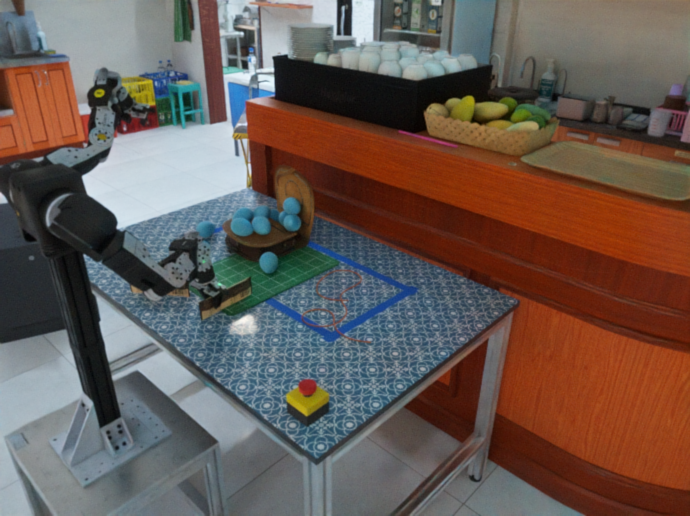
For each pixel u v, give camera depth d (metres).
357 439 1.266
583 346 1.704
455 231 1.884
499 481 2.027
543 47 3.579
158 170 4.913
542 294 1.735
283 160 2.381
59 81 5.043
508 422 2.001
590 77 3.446
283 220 1.973
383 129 1.984
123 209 4.153
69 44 5.525
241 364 1.412
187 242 1.399
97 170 4.896
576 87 3.522
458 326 1.568
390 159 1.923
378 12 3.593
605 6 3.259
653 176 1.573
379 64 2.067
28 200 1.147
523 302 1.799
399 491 1.984
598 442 1.792
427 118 2.003
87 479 1.434
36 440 1.552
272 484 2.005
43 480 1.435
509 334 1.746
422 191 1.874
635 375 1.638
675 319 1.513
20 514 1.887
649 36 3.158
